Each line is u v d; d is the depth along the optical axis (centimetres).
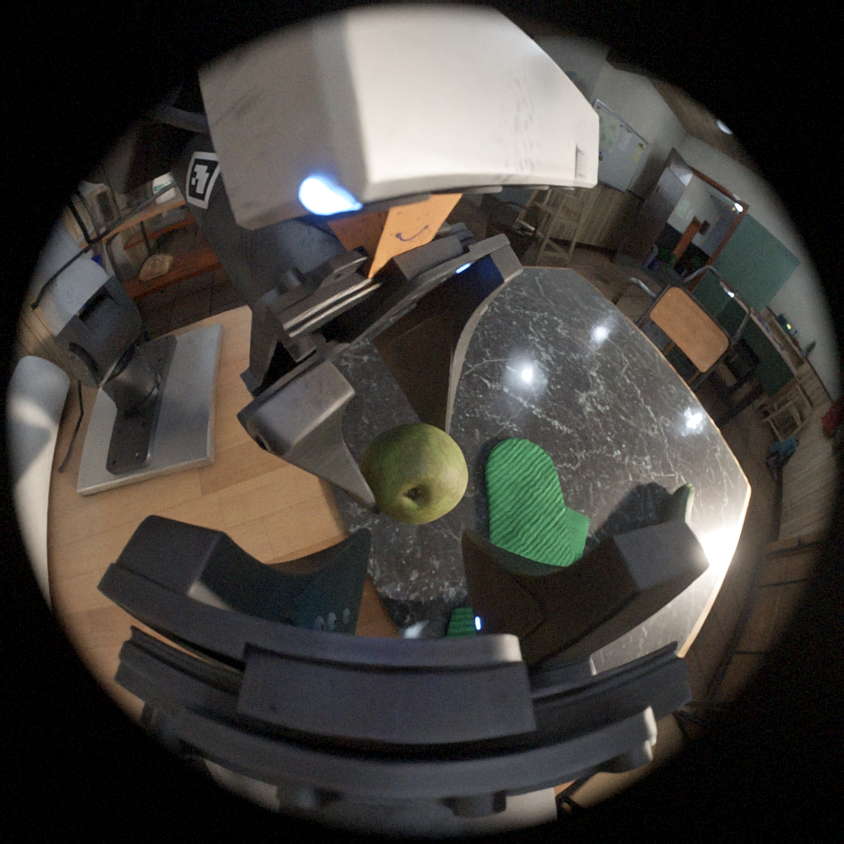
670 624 21.1
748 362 118.6
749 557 104.4
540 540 24.9
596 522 27.6
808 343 137.4
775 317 176.2
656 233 290.0
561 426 34.1
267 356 8.0
